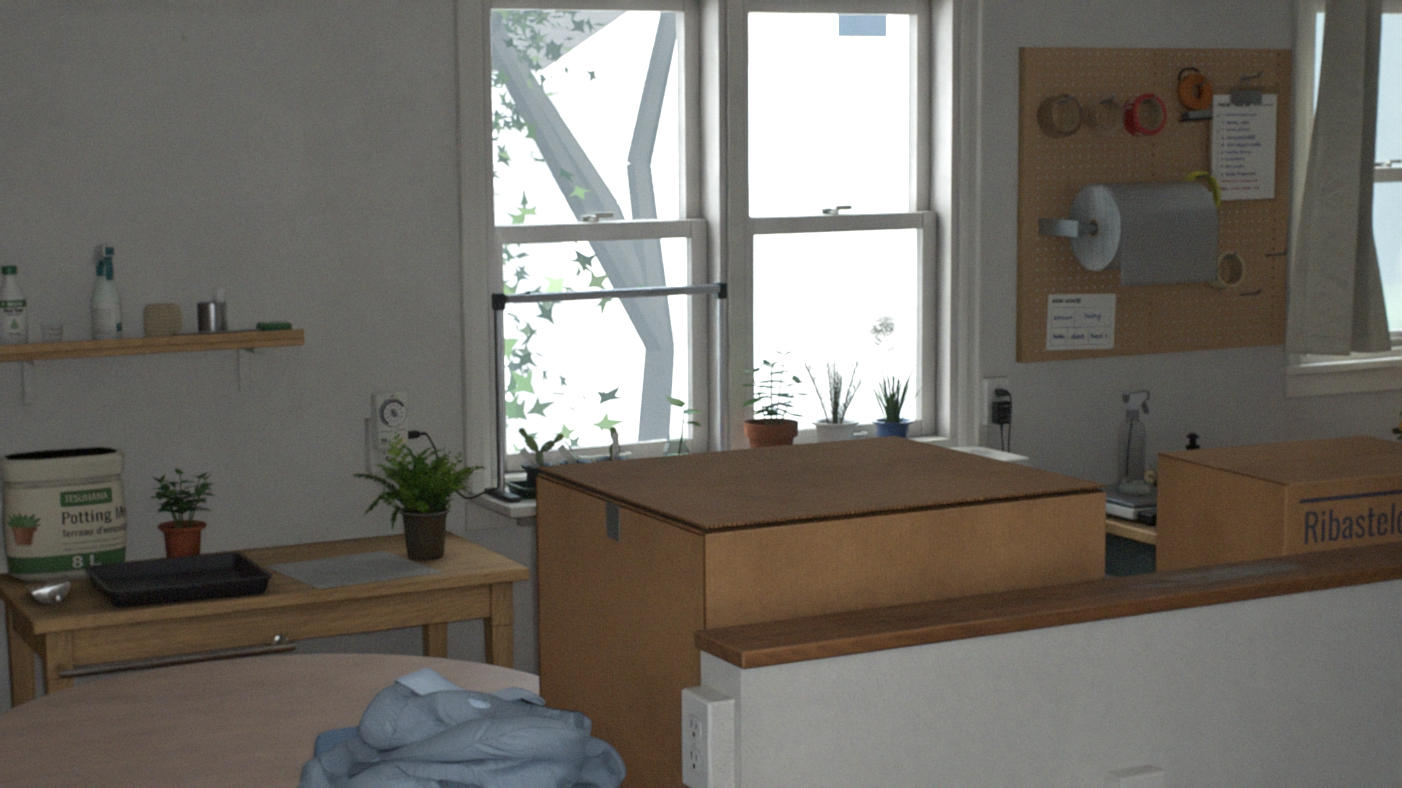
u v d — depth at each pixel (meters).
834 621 2.712
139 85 4.534
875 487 2.955
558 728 2.605
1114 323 5.695
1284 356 6.002
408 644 4.937
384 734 2.684
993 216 5.525
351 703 3.701
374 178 4.783
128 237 4.557
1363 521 3.256
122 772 3.324
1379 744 3.058
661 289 4.962
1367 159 5.899
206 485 4.556
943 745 2.722
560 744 2.602
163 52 4.548
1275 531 3.219
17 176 4.444
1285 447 3.516
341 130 4.738
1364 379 6.131
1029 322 5.575
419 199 4.835
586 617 3.024
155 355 4.609
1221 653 2.910
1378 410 6.183
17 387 4.489
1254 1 5.826
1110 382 5.747
